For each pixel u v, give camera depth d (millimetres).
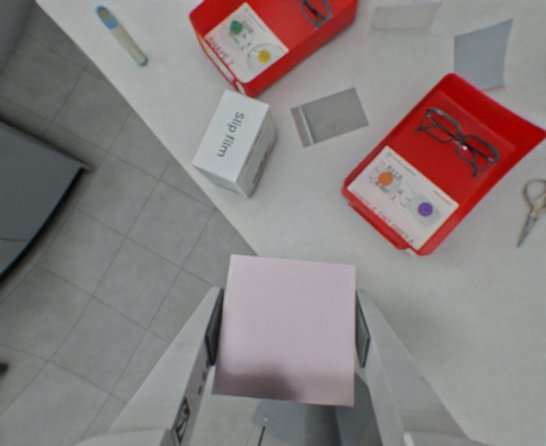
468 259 462
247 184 457
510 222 464
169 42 547
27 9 1606
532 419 434
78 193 1502
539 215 458
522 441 432
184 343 122
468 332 449
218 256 1409
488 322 449
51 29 1607
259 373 137
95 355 1397
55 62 1590
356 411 1270
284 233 489
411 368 112
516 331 445
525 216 464
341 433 1264
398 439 95
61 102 1567
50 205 1368
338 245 480
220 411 1324
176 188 1466
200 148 411
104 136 1529
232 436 1308
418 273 465
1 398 1405
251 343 140
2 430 1389
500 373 440
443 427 94
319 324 144
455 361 446
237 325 143
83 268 1452
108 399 1368
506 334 446
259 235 492
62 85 1576
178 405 98
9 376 1414
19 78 1588
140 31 554
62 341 1416
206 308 140
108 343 1399
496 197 470
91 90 1565
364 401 1273
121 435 88
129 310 1410
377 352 118
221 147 408
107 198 1487
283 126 511
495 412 436
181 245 1429
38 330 1431
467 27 507
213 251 1414
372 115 502
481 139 453
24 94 1579
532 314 447
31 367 1412
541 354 441
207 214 1438
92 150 1525
